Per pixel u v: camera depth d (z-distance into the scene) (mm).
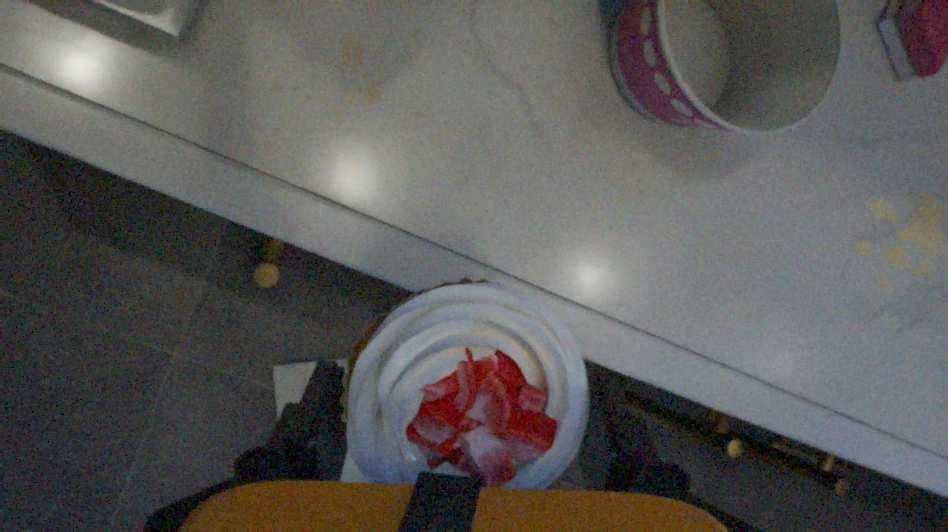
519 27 270
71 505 1029
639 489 150
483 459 175
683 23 286
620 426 168
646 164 289
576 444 191
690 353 302
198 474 1082
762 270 310
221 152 241
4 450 997
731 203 303
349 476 1141
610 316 288
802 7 257
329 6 248
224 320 1081
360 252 257
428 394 171
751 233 307
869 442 336
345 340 1138
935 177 339
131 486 1054
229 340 1085
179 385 1067
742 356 309
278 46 244
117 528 1051
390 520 118
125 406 1045
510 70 270
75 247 1011
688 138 294
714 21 290
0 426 994
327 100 250
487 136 269
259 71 243
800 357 319
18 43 220
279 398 1101
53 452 1018
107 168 231
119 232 1029
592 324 286
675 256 296
